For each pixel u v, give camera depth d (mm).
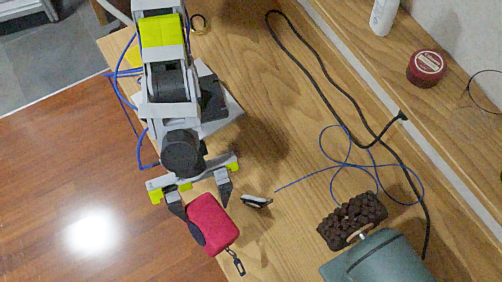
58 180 2073
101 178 2074
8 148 2147
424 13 856
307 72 1232
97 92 2278
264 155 1137
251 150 1144
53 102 2256
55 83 2304
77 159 2118
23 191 2052
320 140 1154
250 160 1132
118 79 1243
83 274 1887
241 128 1172
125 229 1969
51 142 2158
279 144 1150
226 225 880
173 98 770
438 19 831
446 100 802
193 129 775
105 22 2452
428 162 1057
